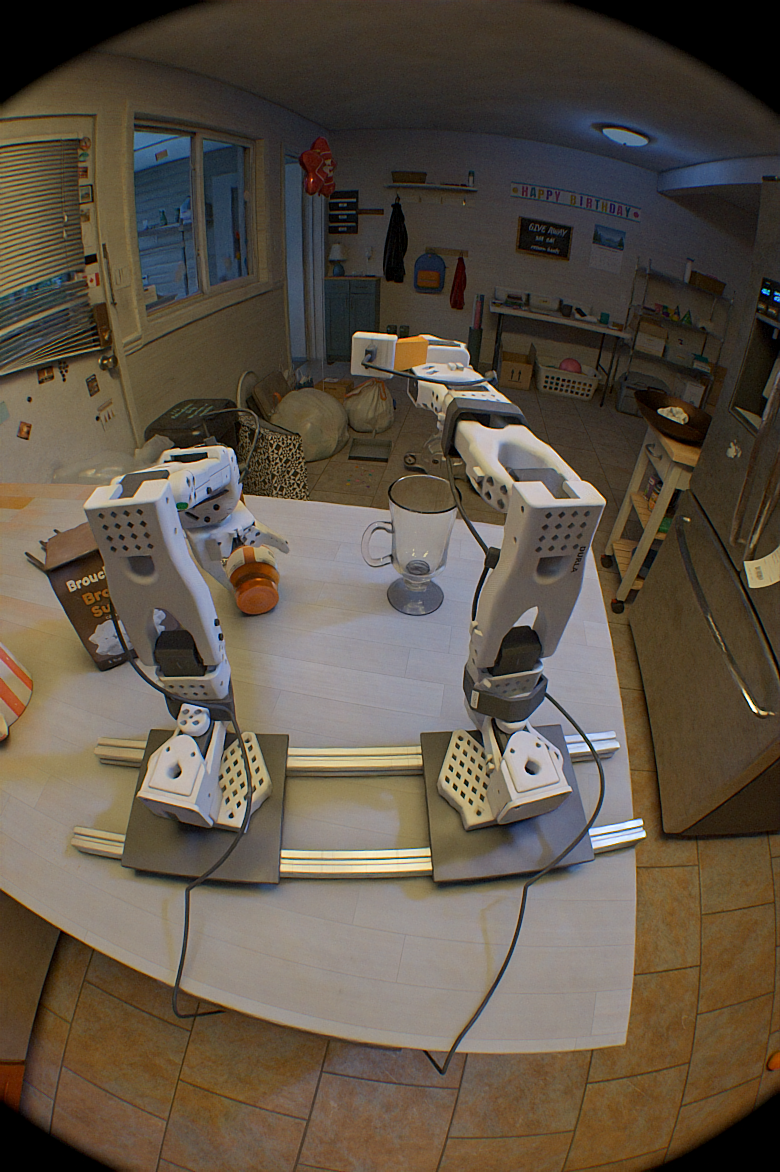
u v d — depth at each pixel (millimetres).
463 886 336
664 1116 483
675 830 1070
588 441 3104
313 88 1542
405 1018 256
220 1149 486
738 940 872
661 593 1434
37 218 835
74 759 393
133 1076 612
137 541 241
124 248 1344
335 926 310
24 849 315
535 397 3699
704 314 3202
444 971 284
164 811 301
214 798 323
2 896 641
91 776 383
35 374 1172
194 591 272
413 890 334
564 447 2989
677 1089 549
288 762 393
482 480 275
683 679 1196
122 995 795
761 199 585
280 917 312
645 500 1734
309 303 3830
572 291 3461
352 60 1136
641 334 3336
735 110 647
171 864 312
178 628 506
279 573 598
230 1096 633
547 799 302
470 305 3780
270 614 547
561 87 1193
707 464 1159
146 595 268
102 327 1379
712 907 976
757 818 987
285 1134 562
